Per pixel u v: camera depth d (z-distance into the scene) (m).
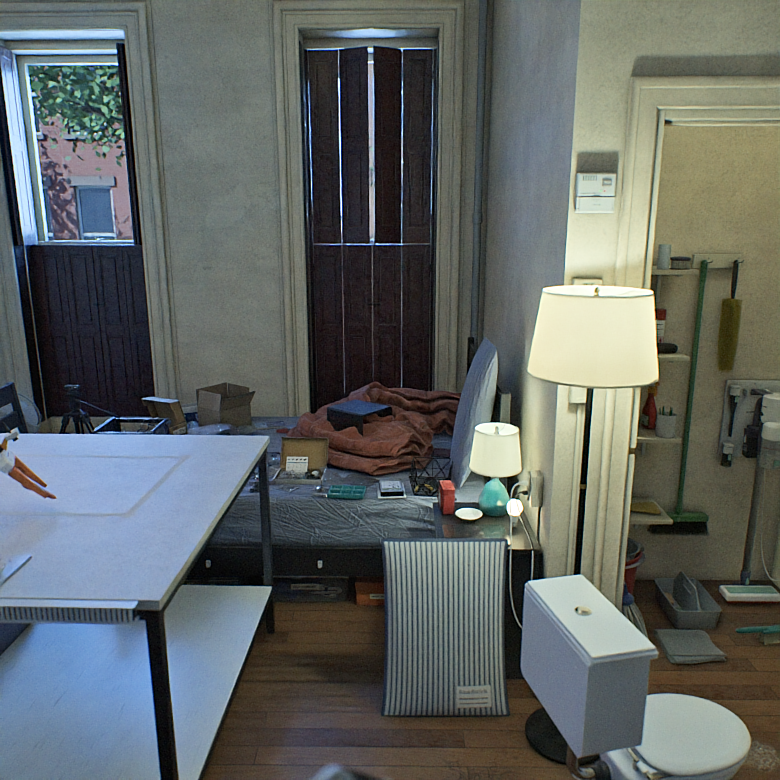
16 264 4.374
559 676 1.737
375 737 2.413
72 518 2.058
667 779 1.798
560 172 2.333
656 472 3.329
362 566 3.106
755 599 3.207
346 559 3.099
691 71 2.117
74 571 1.747
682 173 2.996
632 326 1.914
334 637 2.992
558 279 2.360
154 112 4.131
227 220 4.286
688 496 3.356
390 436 3.430
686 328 3.159
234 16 4.007
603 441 2.390
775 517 3.377
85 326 4.663
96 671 2.405
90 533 1.959
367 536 3.107
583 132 2.163
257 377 4.526
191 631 2.638
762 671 2.761
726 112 2.144
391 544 2.537
